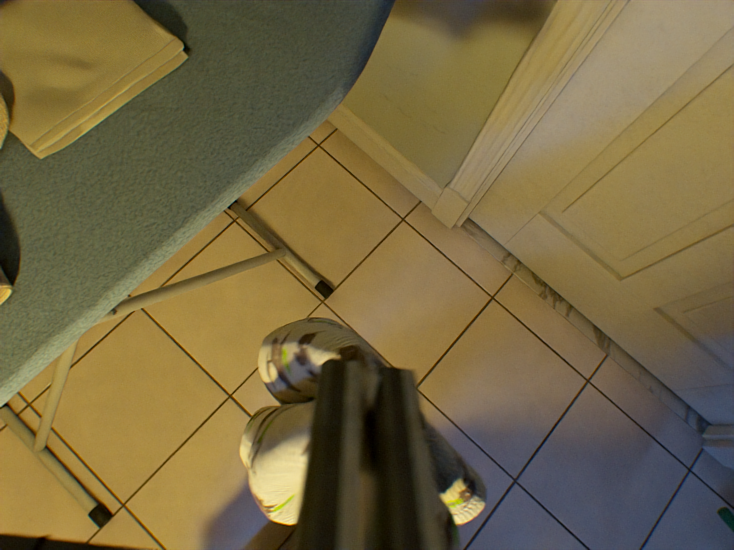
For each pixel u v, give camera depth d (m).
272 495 0.199
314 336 0.175
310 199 1.428
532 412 1.315
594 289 1.273
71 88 0.480
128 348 1.266
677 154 0.851
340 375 0.116
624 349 1.372
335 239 1.401
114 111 0.482
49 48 0.489
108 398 1.228
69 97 0.476
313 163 1.462
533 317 1.390
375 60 1.168
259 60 0.514
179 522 1.166
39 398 1.214
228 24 0.523
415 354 1.330
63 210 0.450
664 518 1.270
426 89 1.115
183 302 1.311
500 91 0.967
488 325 1.371
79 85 0.481
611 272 1.187
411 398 0.112
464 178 1.228
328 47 0.527
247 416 1.246
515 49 0.874
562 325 1.392
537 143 1.050
